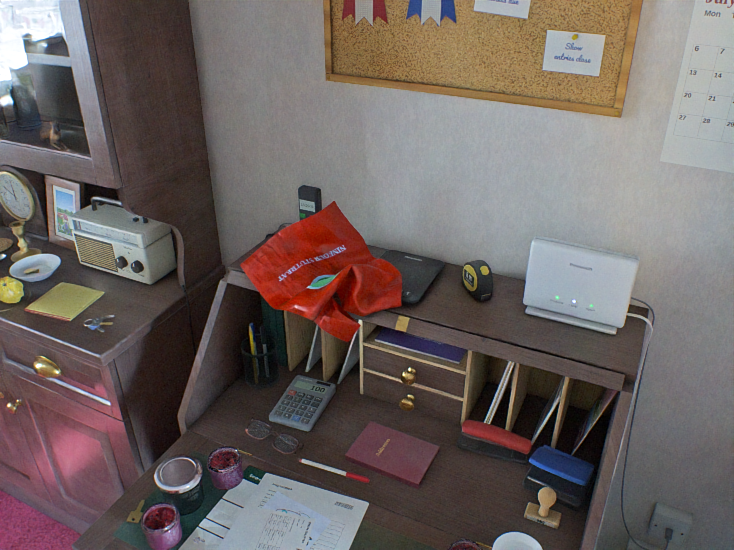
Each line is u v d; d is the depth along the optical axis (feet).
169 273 5.471
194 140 4.913
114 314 4.923
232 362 4.745
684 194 3.727
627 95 3.615
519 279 4.364
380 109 4.353
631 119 3.667
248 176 5.148
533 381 4.653
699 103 3.456
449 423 4.451
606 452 3.421
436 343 4.420
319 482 3.996
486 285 4.083
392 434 4.296
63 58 4.098
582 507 3.814
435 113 4.190
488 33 3.768
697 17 3.269
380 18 4.017
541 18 3.597
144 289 5.244
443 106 4.143
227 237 5.577
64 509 6.282
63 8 3.759
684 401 4.356
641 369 4.078
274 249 4.415
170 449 4.230
